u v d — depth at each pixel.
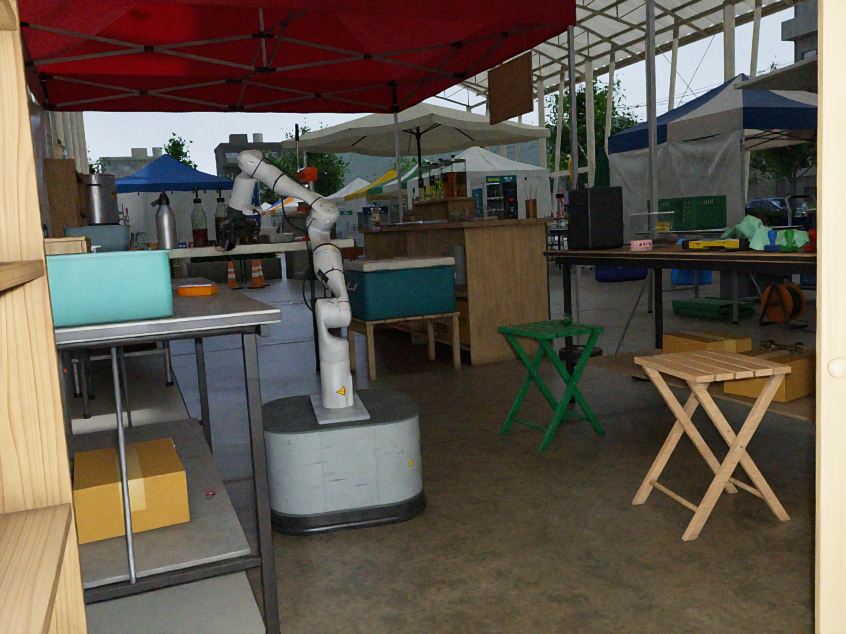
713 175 10.629
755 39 19.349
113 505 1.590
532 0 4.120
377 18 5.640
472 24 5.284
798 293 5.135
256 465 1.466
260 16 5.032
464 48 5.595
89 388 4.022
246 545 1.516
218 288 2.001
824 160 0.963
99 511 1.579
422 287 4.172
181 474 1.645
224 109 6.460
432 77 6.203
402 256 6.068
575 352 4.359
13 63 0.900
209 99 6.407
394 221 15.303
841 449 1.003
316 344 4.473
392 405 2.250
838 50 0.945
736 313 5.440
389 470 2.076
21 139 0.910
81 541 1.568
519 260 4.460
